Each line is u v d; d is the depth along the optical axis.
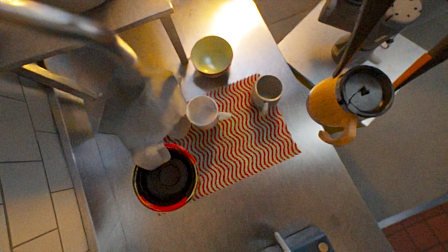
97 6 0.381
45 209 0.379
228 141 0.565
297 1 1.698
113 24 0.373
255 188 0.540
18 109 0.415
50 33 0.100
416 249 1.312
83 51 0.629
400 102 1.508
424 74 1.550
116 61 0.139
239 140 0.565
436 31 1.620
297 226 0.519
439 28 1.624
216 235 0.517
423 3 1.108
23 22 0.092
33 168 0.390
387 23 0.497
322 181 0.541
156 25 0.645
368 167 1.415
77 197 0.445
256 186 0.541
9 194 0.337
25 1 0.092
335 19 0.539
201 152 0.560
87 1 0.362
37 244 0.345
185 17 0.650
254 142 0.564
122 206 0.534
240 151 0.559
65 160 0.467
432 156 1.427
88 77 0.611
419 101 1.508
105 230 0.462
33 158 0.398
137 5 0.381
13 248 0.315
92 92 0.581
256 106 0.585
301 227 0.519
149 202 0.497
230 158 0.555
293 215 0.525
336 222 0.520
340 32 0.708
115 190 0.543
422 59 0.242
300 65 0.684
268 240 0.513
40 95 0.482
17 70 0.389
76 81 0.604
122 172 0.552
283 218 0.523
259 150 0.559
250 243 0.512
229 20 0.645
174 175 0.543
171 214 0.529
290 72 0.606
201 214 0.528
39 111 0.459
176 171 0.545
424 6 1.167
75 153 0.472
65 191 0.433
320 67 0.682
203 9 0.655
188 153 0.516
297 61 0.687
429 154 1.430
